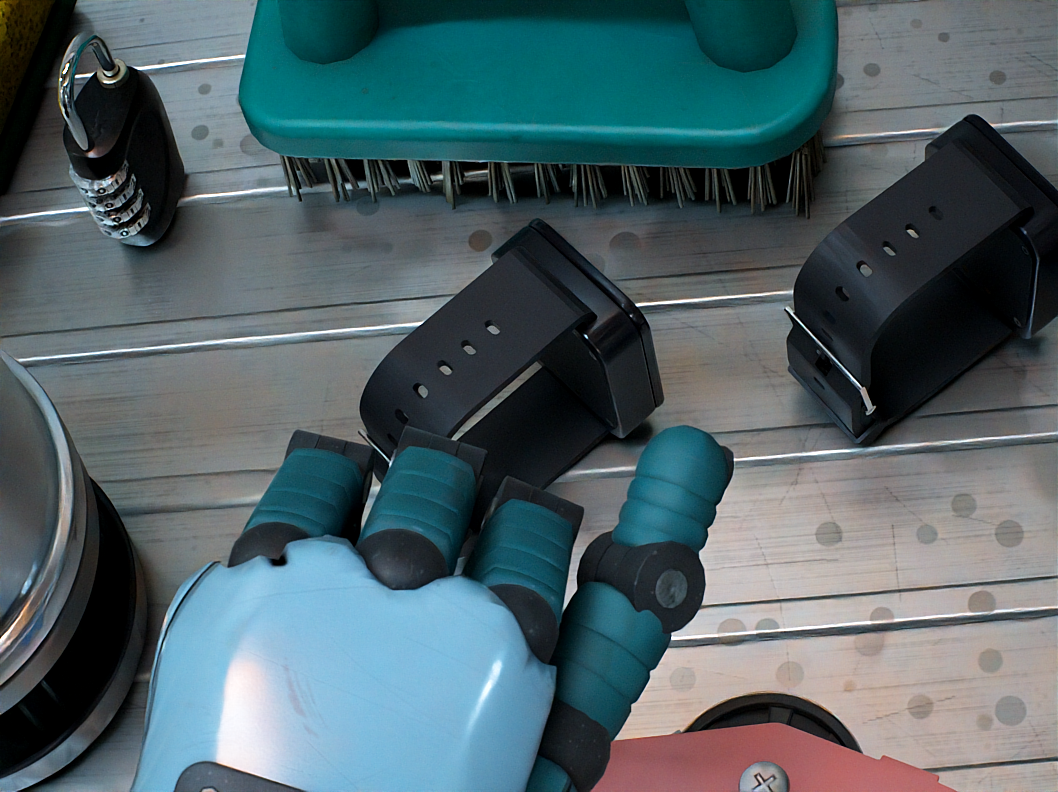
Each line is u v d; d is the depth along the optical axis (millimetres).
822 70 551
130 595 541
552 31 566
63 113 548
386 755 307
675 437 346
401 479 342
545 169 589
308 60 572
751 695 465
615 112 553
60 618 494
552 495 360
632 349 516
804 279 513
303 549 316
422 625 313
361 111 563
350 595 313
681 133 549
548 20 568
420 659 311
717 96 551
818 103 550
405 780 306
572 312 506
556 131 554
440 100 561
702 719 465
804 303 517
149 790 309
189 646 313
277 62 573
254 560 316
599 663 336
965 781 511
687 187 583
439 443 359
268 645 310
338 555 316
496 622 315
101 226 588
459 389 502
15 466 465
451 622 314
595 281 516
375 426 515
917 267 500
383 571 317
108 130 564
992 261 534
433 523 330
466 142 560
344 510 339
